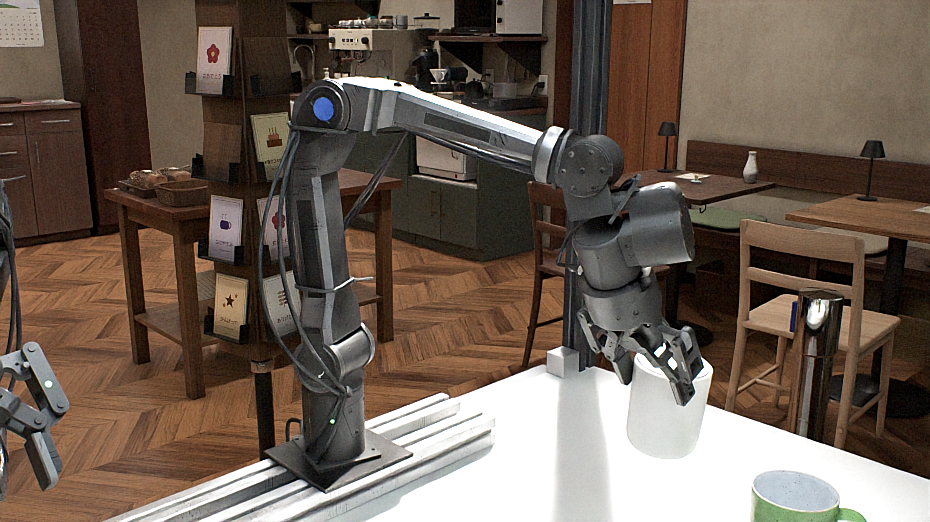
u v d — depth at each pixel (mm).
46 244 5678
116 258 5339
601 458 1115
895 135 3929
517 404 1274
